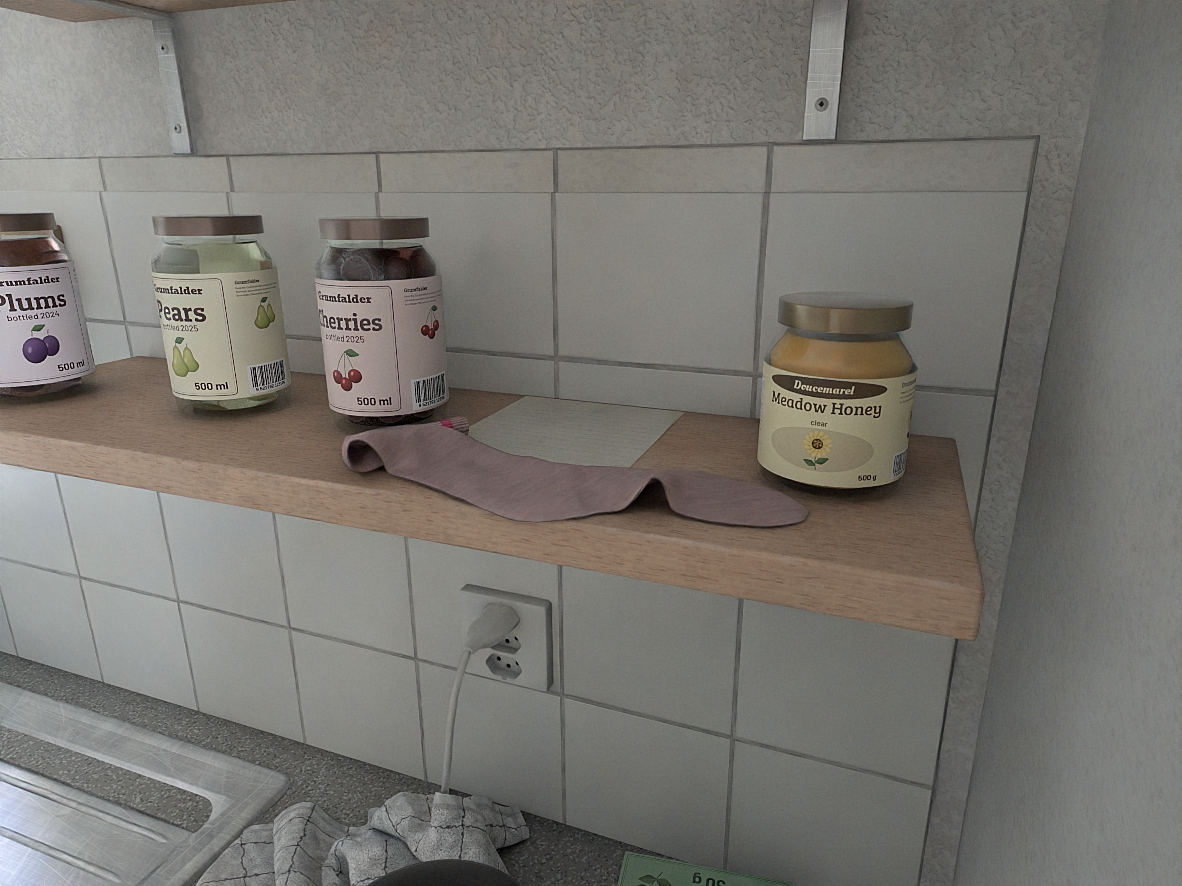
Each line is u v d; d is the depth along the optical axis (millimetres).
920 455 456
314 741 807
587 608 632
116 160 686
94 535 843
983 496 503
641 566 357
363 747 781
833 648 562
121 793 749
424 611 698
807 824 613
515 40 530
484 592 656
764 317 512
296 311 654
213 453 462
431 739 742
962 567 321
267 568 758
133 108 669
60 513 854
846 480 380
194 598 812
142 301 717
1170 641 232
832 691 572
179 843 697
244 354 521
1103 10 412
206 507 765
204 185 658
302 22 586
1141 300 296
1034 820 367
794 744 597
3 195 743
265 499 435
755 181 495
